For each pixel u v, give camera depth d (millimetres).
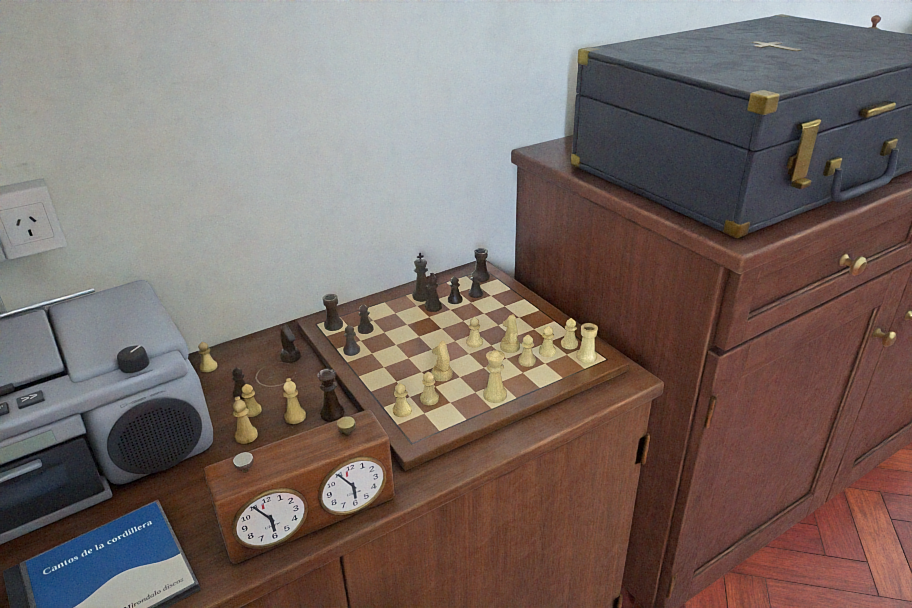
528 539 880
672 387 964
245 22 810
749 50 914
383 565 741
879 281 1045
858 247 975
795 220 861
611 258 992
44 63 721
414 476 748
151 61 774
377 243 1049
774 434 1104
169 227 867
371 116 951
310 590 694
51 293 824
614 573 1062
